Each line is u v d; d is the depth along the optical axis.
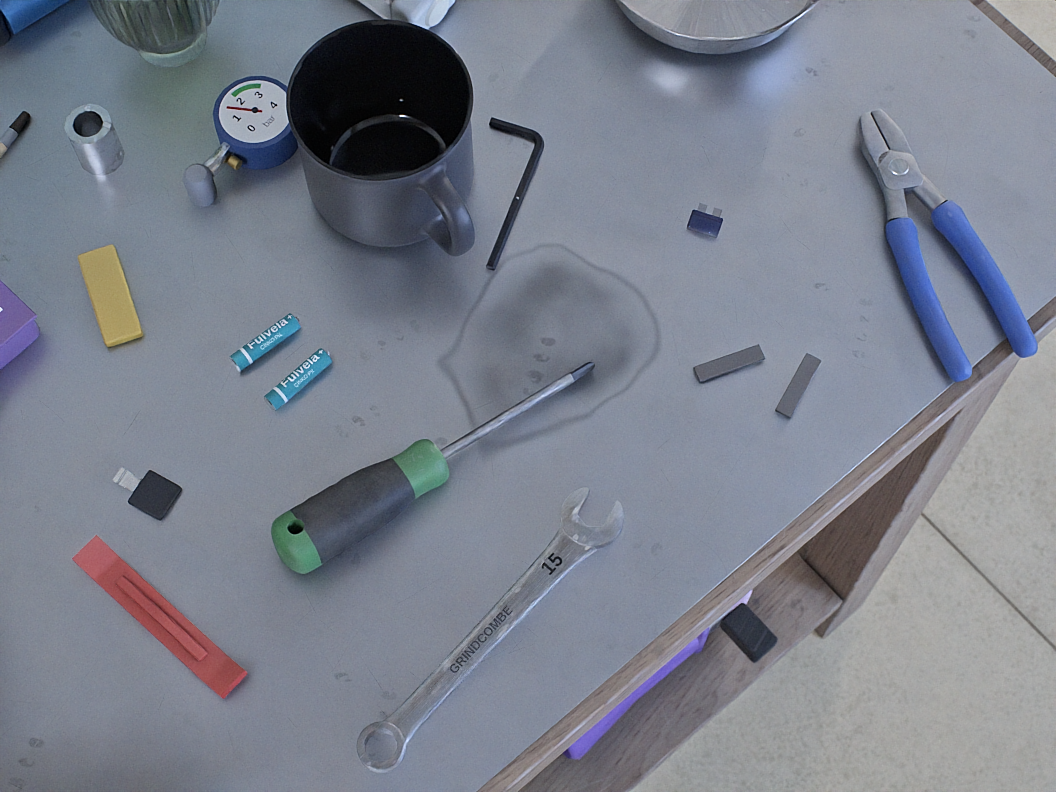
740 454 0.972
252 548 0.951
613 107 1.056
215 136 1.048
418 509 0.959
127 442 0.974
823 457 0.971
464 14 1.081
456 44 1.073
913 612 1.867
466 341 0.997
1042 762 1.807
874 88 1.061
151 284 1.011
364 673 0.925
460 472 0.968
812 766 1.805
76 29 1.076
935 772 1.803
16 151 1.044
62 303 1.006
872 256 1.018
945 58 1.070
